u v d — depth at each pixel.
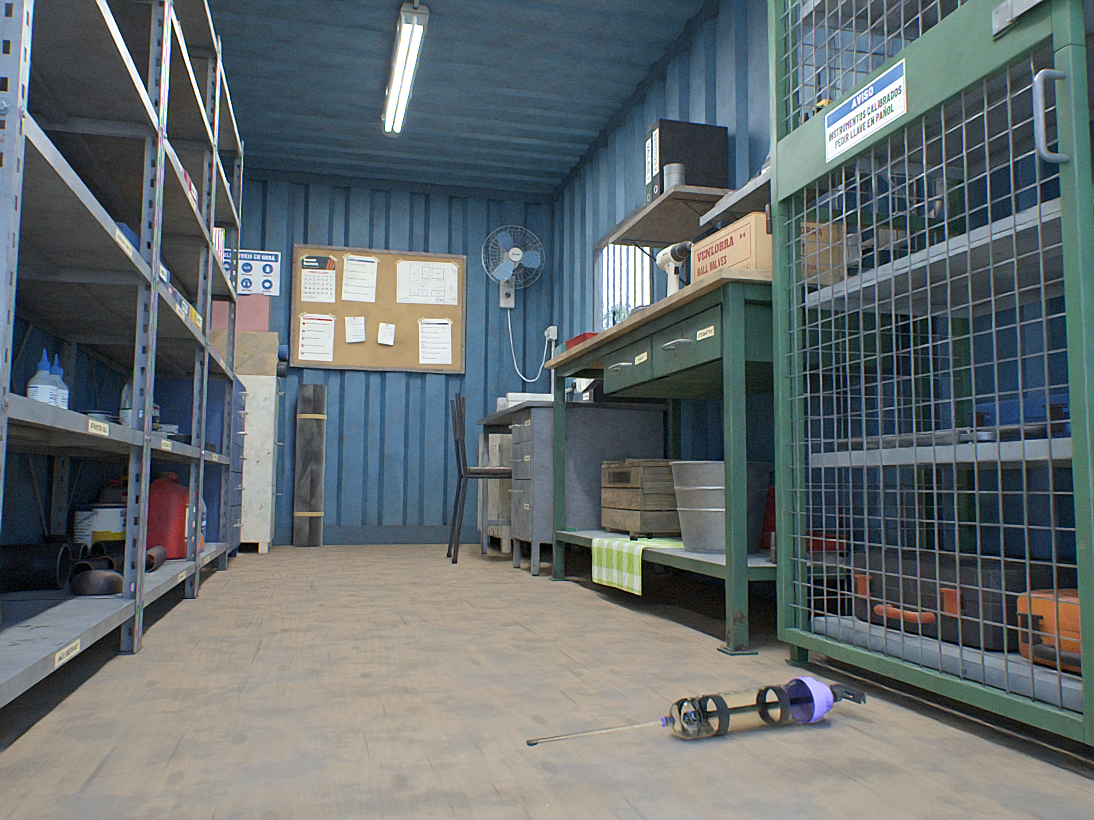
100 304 2.459
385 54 4.267
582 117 4.948
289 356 5.756
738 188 3.417
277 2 3.777
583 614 2.695
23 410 1.230
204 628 2.378
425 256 5.970
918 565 1.542
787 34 2.053
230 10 3.882
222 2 3.780
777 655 2.062
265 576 3.721
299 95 4.680
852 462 1.840
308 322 5.749
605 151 5.154
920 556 1.786
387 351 5.855
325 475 5.745
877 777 1.198
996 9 1.376
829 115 1.839
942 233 2.173
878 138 1.673
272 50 4.196
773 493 2.823
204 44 3.155
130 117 2.112
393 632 2.339
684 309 2.419
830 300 1.950
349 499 5.734
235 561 4.422
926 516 2.225
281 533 5.615
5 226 1.145
